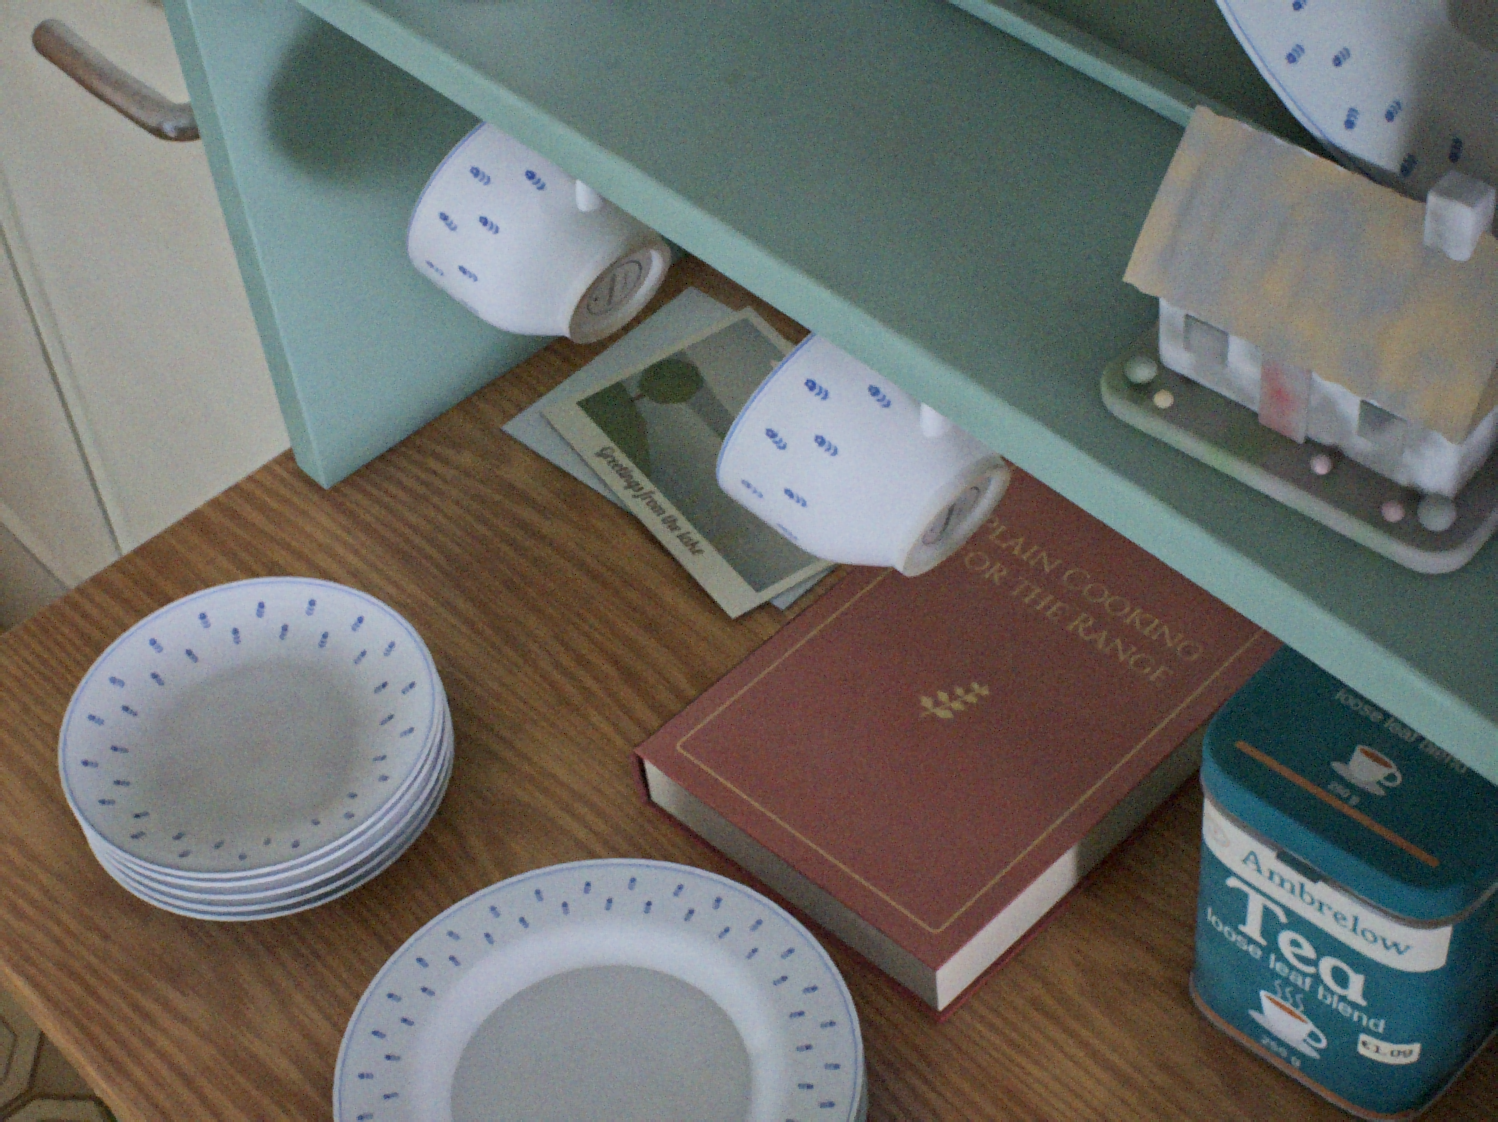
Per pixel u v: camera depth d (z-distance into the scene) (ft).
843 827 3.015
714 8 2.717
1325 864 2.533
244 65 3.176
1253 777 2.580
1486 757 1.983
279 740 3.205
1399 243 2.021
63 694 3.450
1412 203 2.018
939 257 2.405
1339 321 2.048
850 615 3.237
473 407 3.739
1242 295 2.098
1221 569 2.133
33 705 3.443
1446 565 2.060
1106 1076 2.869
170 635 3.309
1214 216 2.114
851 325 2.381
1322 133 2.425
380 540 3.578
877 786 3.050
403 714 3.180
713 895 2.956
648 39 2.692
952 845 2.978
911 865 2.966
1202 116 2.123
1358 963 2.601
